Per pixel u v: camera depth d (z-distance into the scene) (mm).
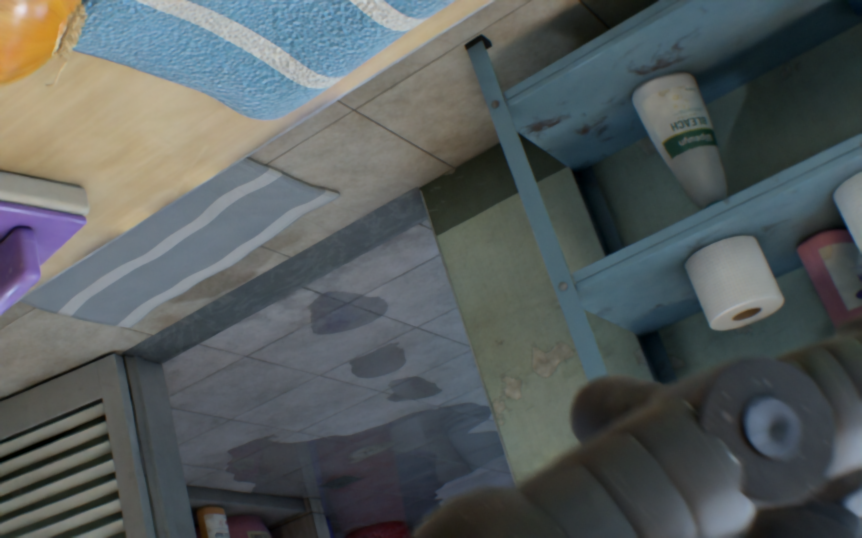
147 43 496
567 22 1937
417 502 4670
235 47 509
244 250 2372
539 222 1769
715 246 1660
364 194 2302
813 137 1894
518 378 2110
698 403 113
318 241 2436
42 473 2665
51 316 2460
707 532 110
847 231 1726
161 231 2233
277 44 511
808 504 124
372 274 2644
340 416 3488
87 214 621
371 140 2127
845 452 116
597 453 111
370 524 4822
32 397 2731
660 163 2040
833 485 127
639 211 2043
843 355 118
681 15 1733
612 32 1771
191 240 2292
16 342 2532
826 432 114
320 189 2228
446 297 2862
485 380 2148
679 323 1957
